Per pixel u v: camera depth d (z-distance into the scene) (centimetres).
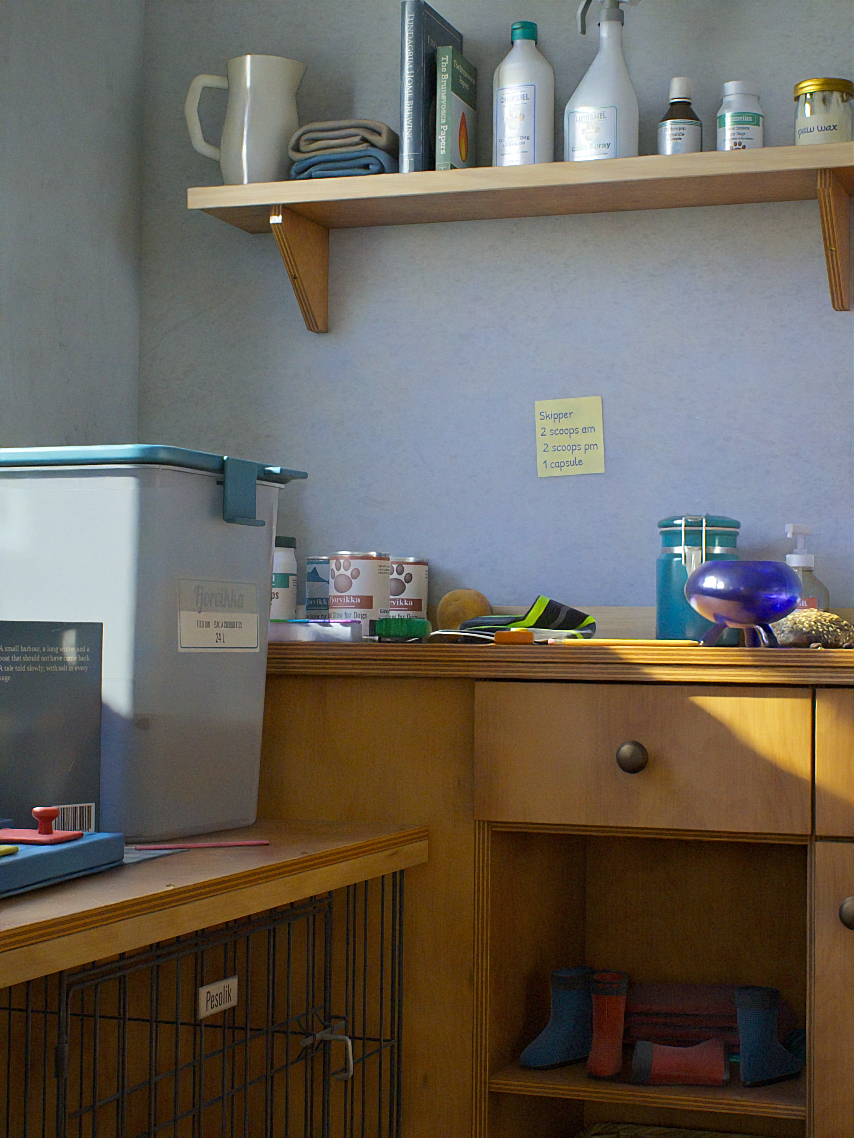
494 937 220.9
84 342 269.4
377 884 223.8
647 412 259.1
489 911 219.4
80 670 184.6
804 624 226.1
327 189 253.7
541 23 266.0
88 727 185.2
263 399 277.3
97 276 272.7
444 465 268.1
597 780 214.0
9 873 149.2
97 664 186.2
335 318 274.1
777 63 255.2
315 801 226.6
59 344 263.1
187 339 281.5
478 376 267.0
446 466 268.0
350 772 225.4
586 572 261.0
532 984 234.7
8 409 251.3
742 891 250.4
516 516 264.4
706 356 256.8
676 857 253.3
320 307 271.8
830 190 236.6
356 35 274.8
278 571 250.5
